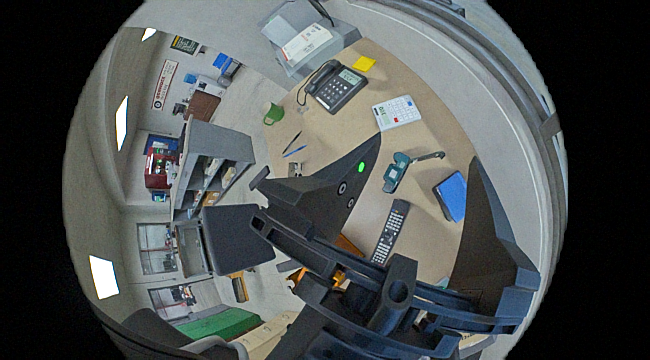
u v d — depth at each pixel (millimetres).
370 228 461
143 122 2538
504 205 188
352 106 509
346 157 83
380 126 433
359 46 483
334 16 497
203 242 3601
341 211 89
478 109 180
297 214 69
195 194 2519
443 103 324
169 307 11042
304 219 69
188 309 13471
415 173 390
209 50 2148
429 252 348
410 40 239
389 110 417
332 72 515
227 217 851
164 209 2715
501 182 188
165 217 2894
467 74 146
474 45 86
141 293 1352
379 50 433
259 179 906
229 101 3029
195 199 2298
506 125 109
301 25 583
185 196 2458
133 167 2285
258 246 903
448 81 231
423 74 327
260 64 1118
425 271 346
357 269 57
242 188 2251
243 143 2015
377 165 457
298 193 56
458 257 58
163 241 15733
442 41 151
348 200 90
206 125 1565
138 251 1826
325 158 567
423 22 161
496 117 130
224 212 852
